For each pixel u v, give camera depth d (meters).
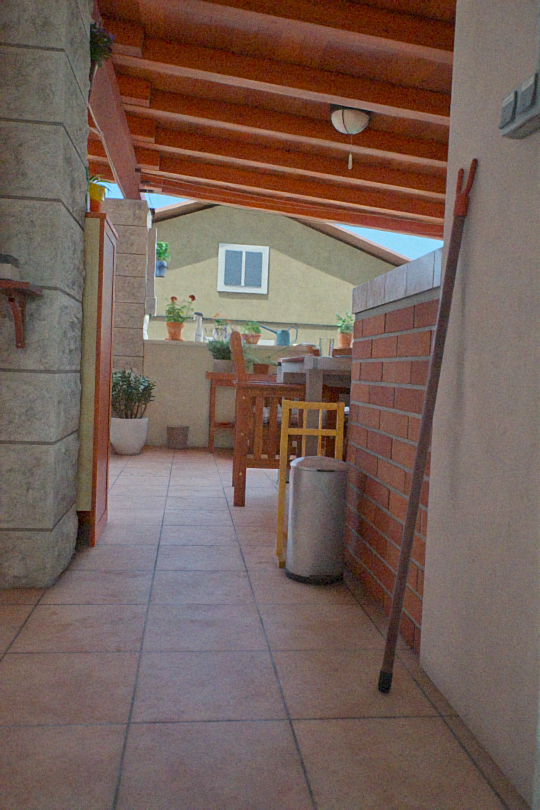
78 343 2.261
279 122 3.971
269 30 3.053
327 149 4.496
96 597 1.940
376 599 1.966
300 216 5.944
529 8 1.170
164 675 1.470
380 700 1.399
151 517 2.991
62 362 2.069
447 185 1.520
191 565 2.294
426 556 1.564
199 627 1.750
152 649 1.602
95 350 2.429
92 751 1.171
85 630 1.698
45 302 1.959
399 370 1.834
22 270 1.947
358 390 2.267
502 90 1.263
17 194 1.933
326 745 1.222
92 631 1.693
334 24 2.742
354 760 1.178
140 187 5.352
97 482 2.479
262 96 3.783
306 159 4.626
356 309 2.311
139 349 5.618
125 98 3.771
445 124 3.556
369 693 1.428
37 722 1.256
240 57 3.312
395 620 1.421
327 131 4.010
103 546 2.483
